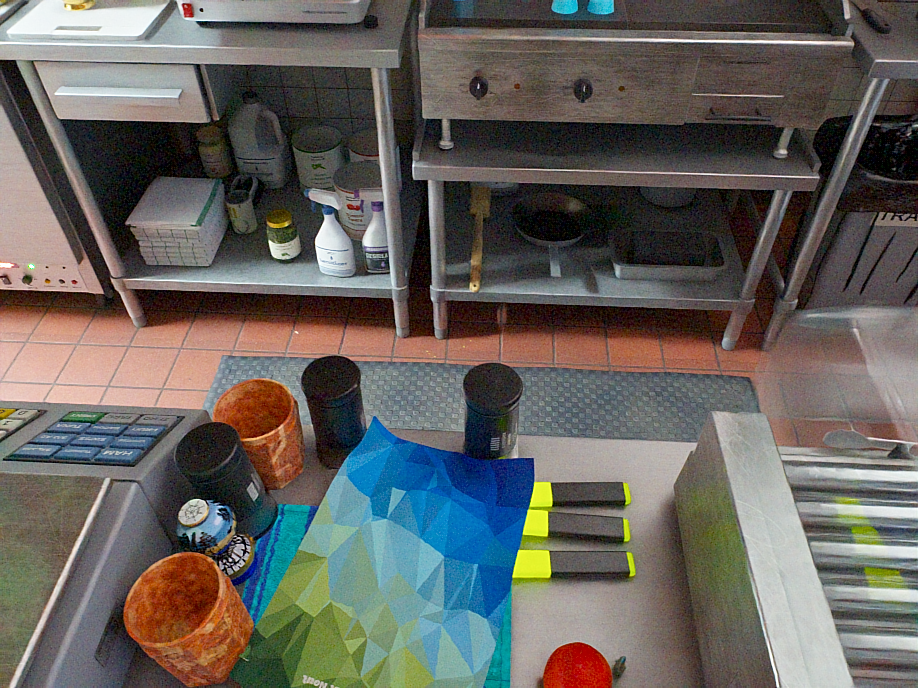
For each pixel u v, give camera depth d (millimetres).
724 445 612
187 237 2079
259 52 1583
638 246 2062
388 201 1874
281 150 2371
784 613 504
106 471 653
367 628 668
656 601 690
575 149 1806
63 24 1637
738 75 1598
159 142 2492
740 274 2116
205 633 583
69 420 747
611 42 1546
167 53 1597
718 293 2060
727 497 582
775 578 524
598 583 703
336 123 2523
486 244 2221
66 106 1712
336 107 2480
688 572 686
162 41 1600
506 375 728
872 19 1617
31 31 1612
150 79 1651
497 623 671
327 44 1584
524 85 1644
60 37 1607
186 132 2509
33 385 2104
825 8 1636
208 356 2179
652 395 2052
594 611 684
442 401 2042
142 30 1612
